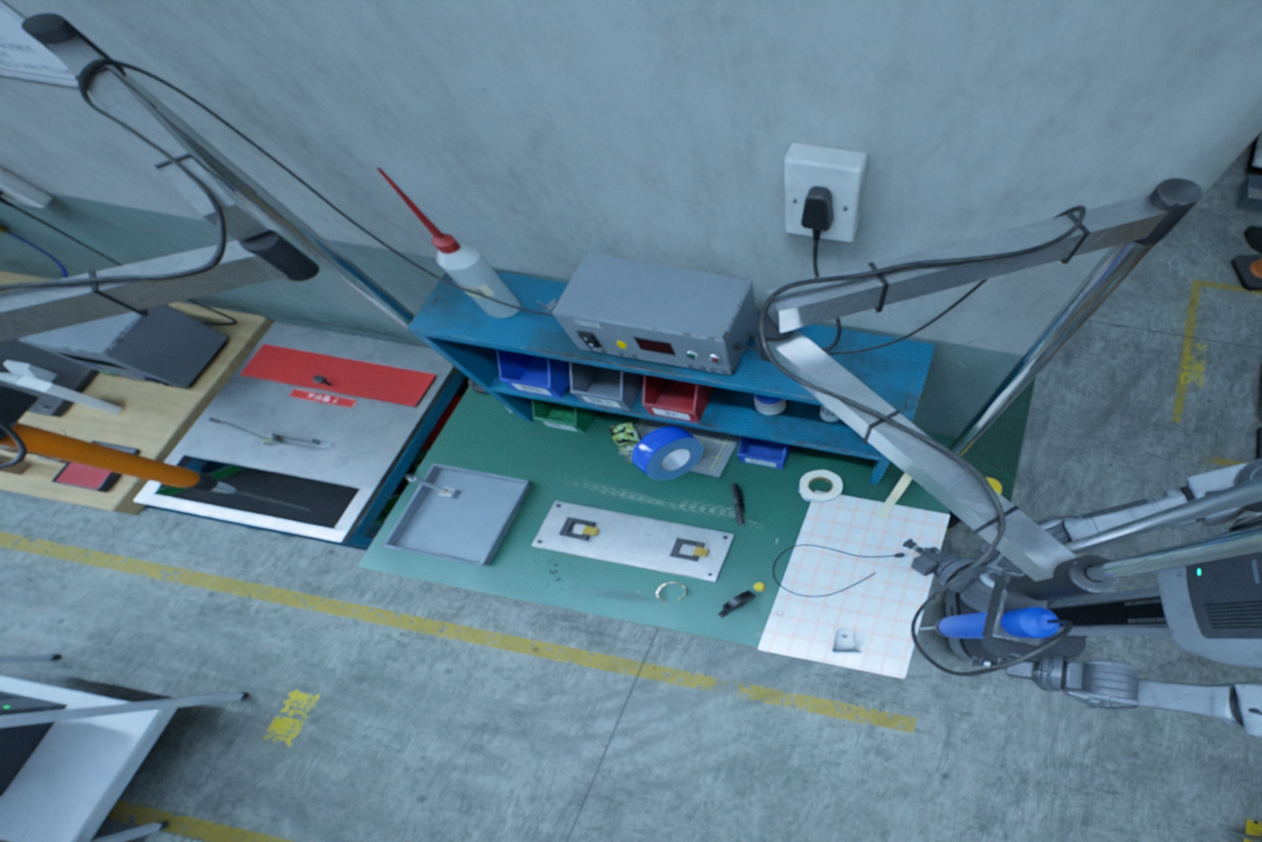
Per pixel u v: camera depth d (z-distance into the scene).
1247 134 0.381
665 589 0.882
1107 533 0.294
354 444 0.947
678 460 0.910
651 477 0.875
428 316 0.688
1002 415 1.951
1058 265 0.534
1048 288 0.567
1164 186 0.366
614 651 1.687
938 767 1.590
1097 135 0.402
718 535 0.896
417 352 1.006
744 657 1.684
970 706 1.644
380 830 1.528
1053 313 0.604
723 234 0.582
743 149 0.473
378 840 1.521
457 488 0.932
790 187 0.477
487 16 0.403
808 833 1.534
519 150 0.523
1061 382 2.002
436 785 1.565
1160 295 2.128
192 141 0.502
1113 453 1.912
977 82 0.382
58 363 0.990
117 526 1.802
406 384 0.980
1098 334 2.069
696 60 0.405
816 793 1.566
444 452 0.956
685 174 0.512
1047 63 0.362
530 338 0.678
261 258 0.396
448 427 0.972
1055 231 0.364
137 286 0.388
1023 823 1.545
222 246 0.371
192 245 0.831
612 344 0.636
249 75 0.498
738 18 0.372
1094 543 0.309
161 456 0.960
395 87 0.480
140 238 0.841
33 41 0.504
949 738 1.615
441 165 0.563
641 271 0.607
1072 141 0.410
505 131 0.504
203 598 1.729
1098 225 0.366
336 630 1.701
